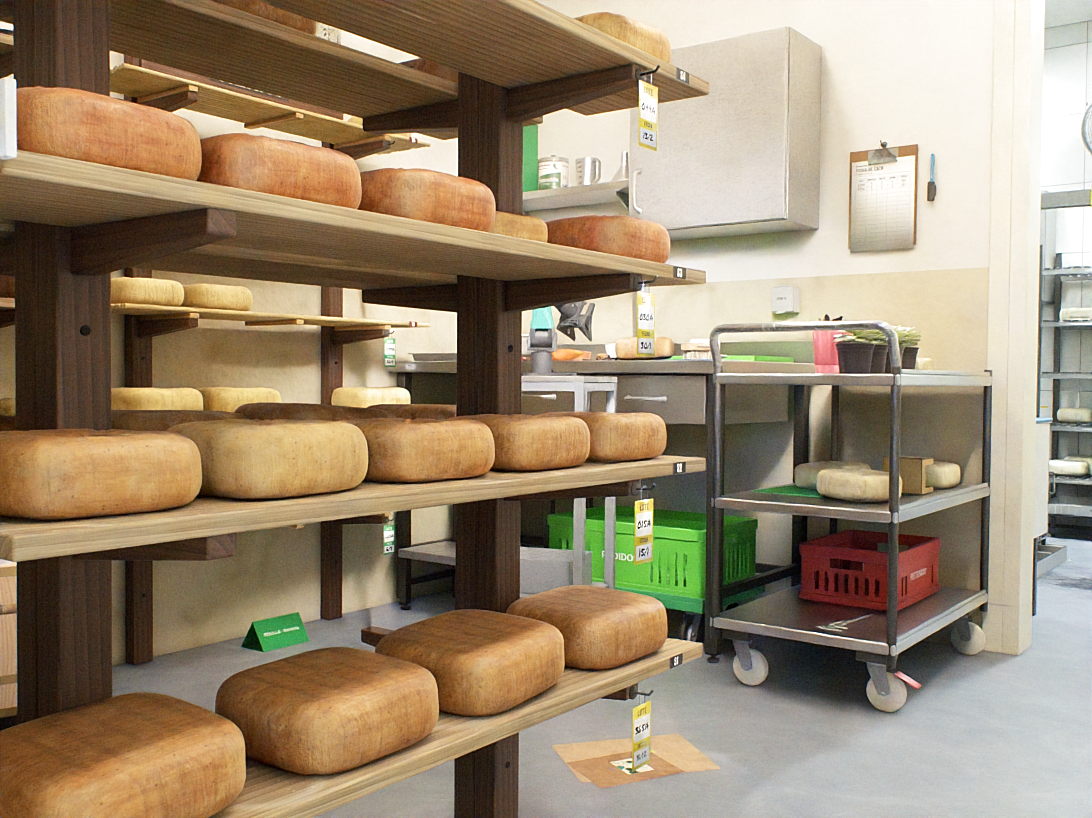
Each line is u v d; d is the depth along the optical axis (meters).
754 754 2.405
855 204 3.572
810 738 2.515
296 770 1.171
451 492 1.277
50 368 1.150
